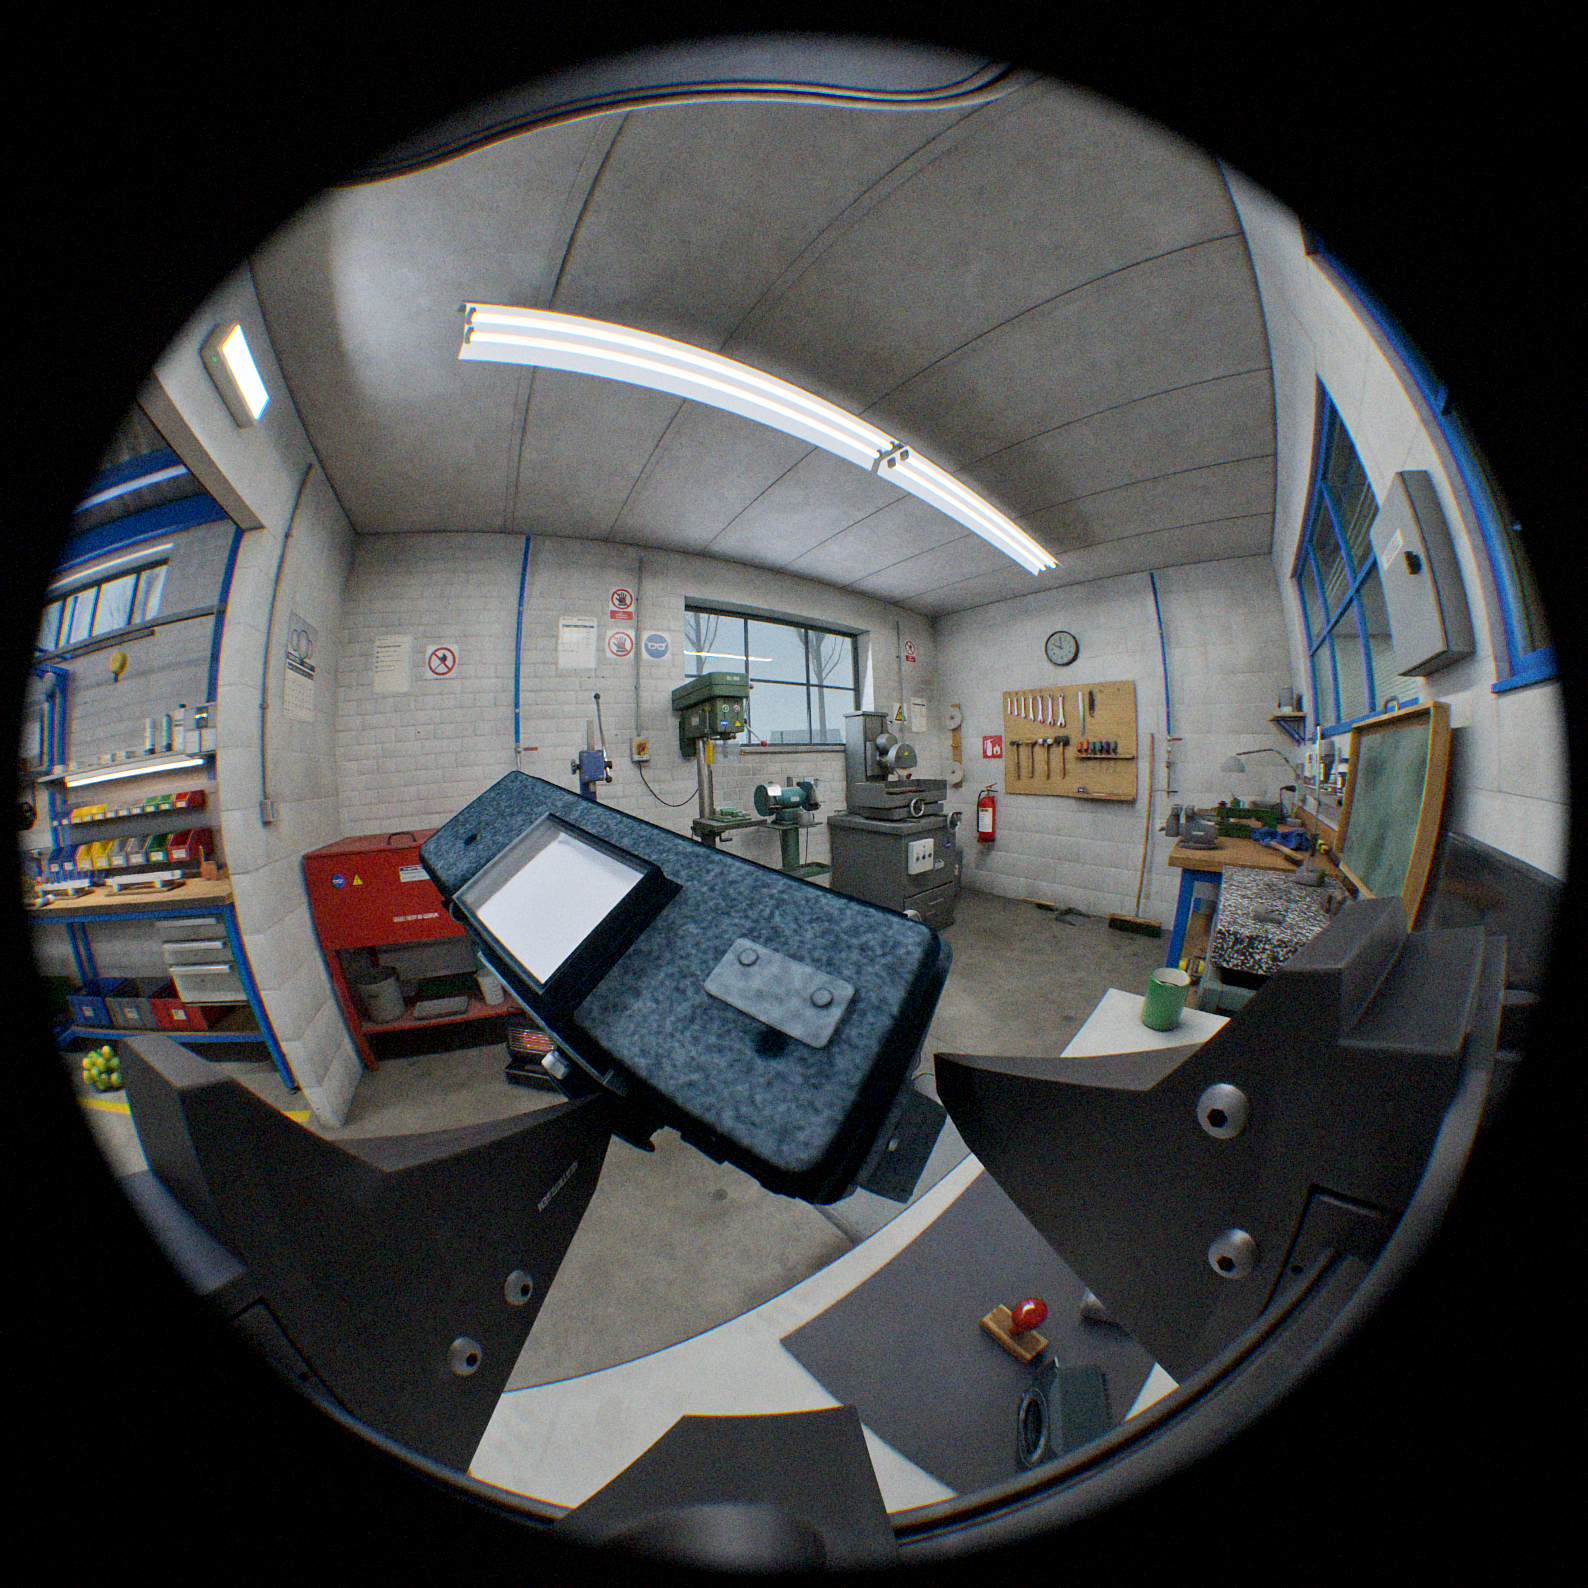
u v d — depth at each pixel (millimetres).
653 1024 69
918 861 2665
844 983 70
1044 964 2230
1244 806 1877
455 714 1779
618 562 2198
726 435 1361
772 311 752
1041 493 1634
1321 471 457
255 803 731
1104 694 2631
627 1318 502
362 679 1454
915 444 1412
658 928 86
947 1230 295
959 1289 221
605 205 311
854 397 1151
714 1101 57
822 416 1169
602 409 1093
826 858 3243
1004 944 2582
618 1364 146
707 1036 66
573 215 312
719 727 2024
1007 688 3338
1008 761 3375
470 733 1835
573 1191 51
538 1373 292
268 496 510
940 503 1693
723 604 2677
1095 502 1596
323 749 1262
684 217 396
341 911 1097
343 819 1444
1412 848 242
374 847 1196
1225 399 631
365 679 1464
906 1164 58
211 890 680
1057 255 402
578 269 486
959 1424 87
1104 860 2766
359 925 1143
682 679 2510
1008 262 477
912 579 2942
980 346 821
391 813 1605
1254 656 1701
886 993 69
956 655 3713
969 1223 298
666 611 2406
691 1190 948
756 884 92
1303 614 1141
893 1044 63
